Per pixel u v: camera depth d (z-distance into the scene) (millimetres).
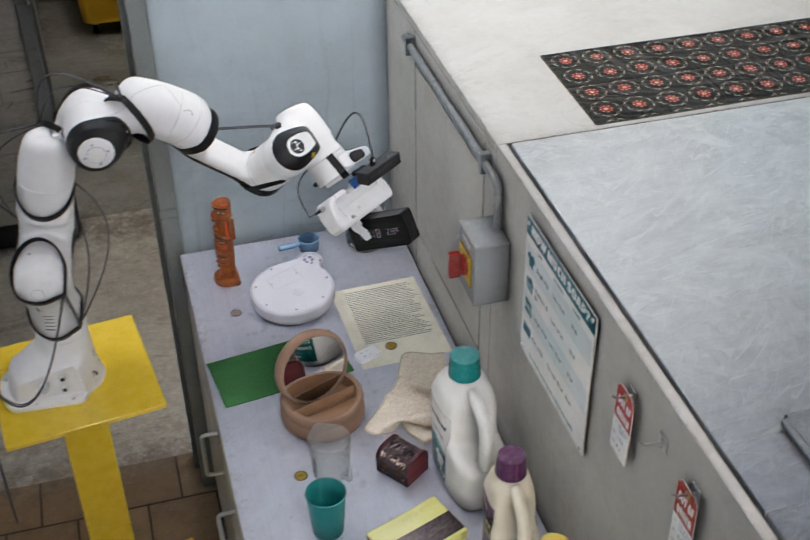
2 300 4348
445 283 2750
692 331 1750
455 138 2454
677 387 1661
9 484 3620
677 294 1821
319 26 2830
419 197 2851
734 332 1747
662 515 1733
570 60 2457
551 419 2161
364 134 3038
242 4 2745
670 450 1664
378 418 2549
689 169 2107
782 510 1473
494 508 2134
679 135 2202
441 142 2567
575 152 2158
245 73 2849
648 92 2344
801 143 2174
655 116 2269
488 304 2431
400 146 2951
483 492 2186
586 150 2163
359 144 3052
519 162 2159
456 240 2435
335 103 2963
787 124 2230
